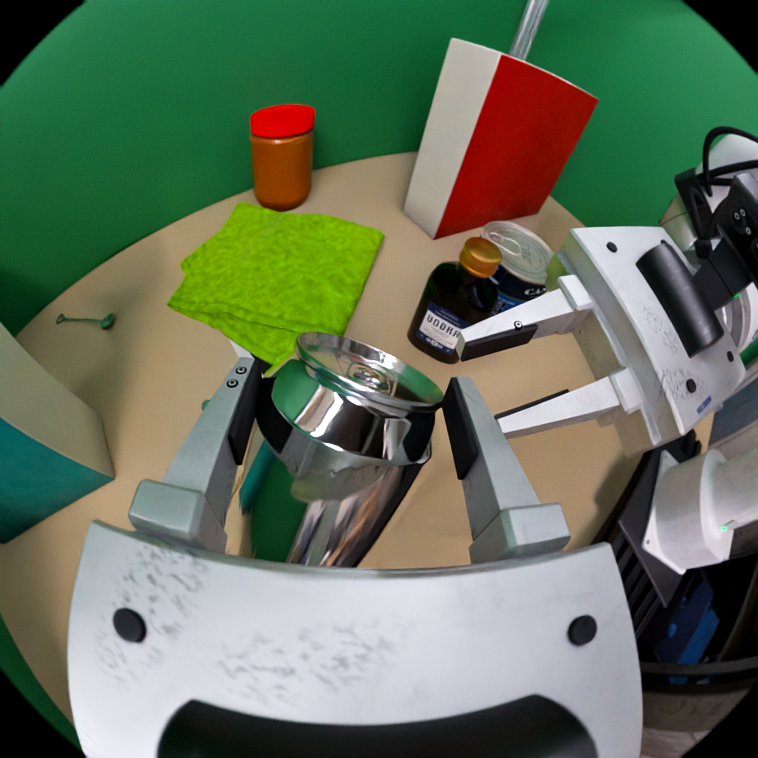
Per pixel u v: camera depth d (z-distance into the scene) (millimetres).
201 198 394
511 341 126
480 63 210
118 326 304
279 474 91
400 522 271
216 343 317
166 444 262
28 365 134
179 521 52
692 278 95
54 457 148
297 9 191
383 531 106
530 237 310
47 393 157
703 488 197
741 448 383
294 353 101
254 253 338
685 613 609
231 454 82
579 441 336
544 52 352
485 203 423
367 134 480
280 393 93
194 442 71
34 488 144
